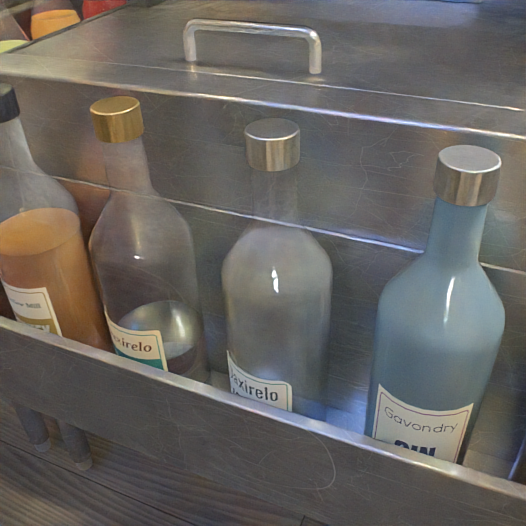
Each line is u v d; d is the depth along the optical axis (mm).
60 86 489
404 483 412
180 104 450
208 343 602
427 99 413
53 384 549
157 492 1006
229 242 507
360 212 439
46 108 511
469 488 386
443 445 413
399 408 402
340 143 413
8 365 566
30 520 969
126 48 555
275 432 441
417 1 722
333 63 492
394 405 404
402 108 400
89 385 520
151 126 474
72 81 482
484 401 491
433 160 391
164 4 758
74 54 547
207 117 447
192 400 463
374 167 413
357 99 417
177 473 1036
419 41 539
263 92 435
